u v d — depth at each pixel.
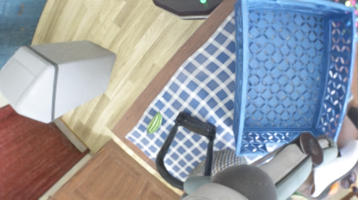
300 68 0.367
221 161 0.441
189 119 0.448
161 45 1.189
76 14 1.261
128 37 1.225
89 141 1.704
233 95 0.437
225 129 0.473
